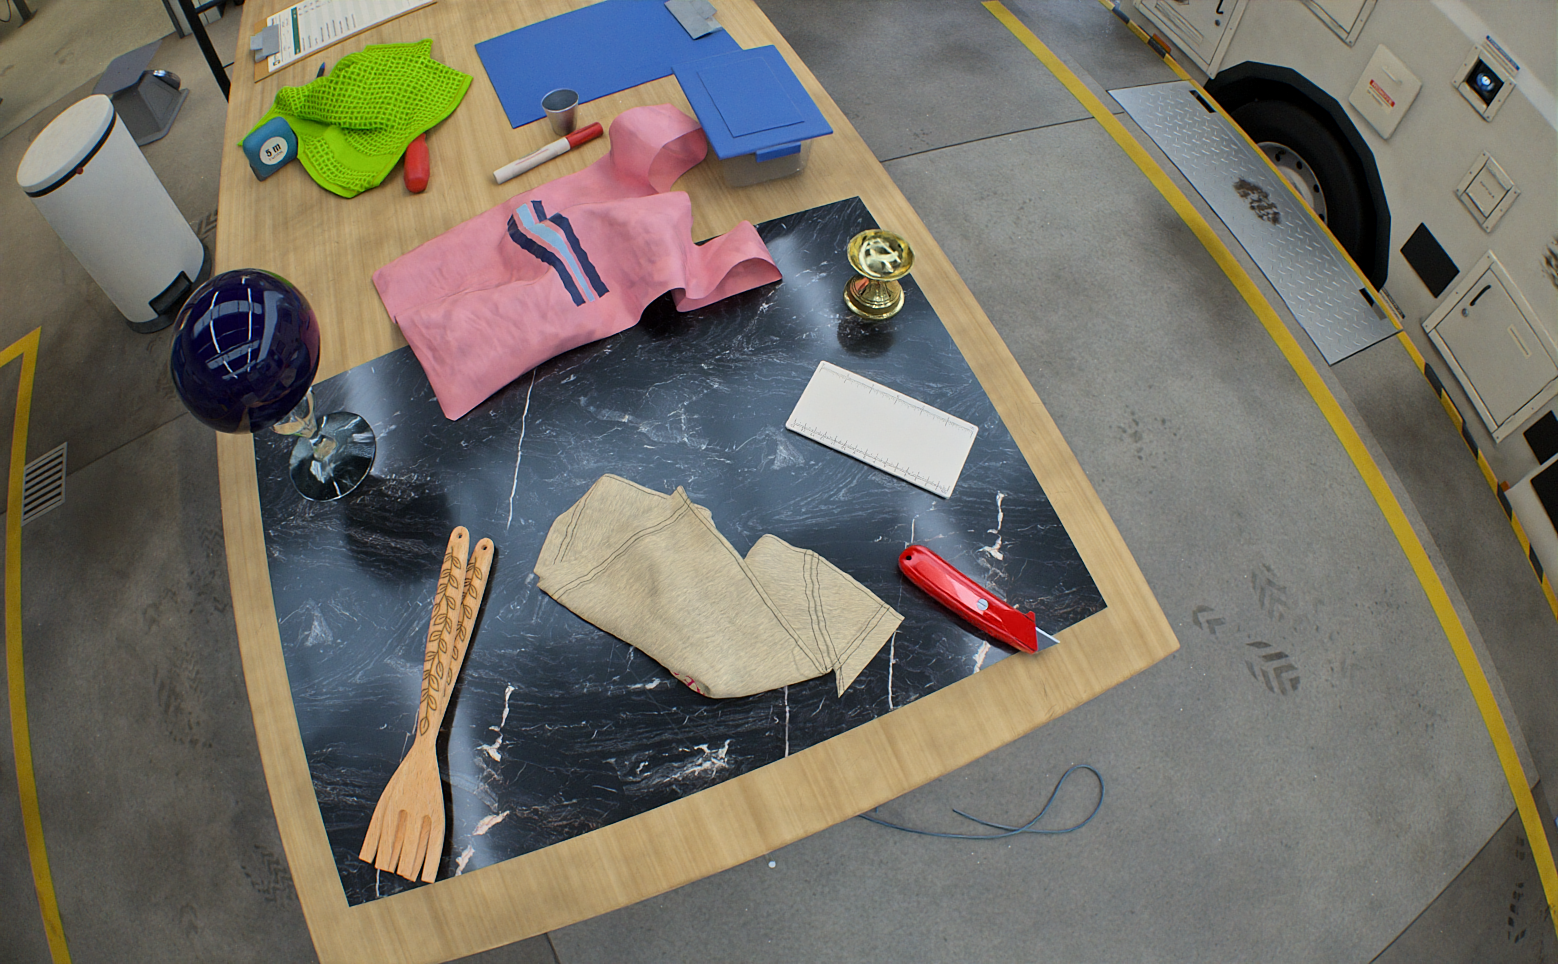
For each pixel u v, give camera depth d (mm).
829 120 959
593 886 600
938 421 776
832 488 750
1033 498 750
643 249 792
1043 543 732
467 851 605
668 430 771
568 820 621
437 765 621
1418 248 1818
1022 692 675
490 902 589
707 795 635
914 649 689
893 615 699
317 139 920
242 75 1039
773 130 842
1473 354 1742
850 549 726
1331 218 2124
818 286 845
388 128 947
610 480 733
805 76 997
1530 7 1144
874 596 706
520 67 1002
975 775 1407
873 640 689
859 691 673
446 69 981
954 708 669
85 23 2646
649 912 1293
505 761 639
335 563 705
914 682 677
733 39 1027
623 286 812
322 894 578
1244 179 2094
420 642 678
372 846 590
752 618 679
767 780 642
